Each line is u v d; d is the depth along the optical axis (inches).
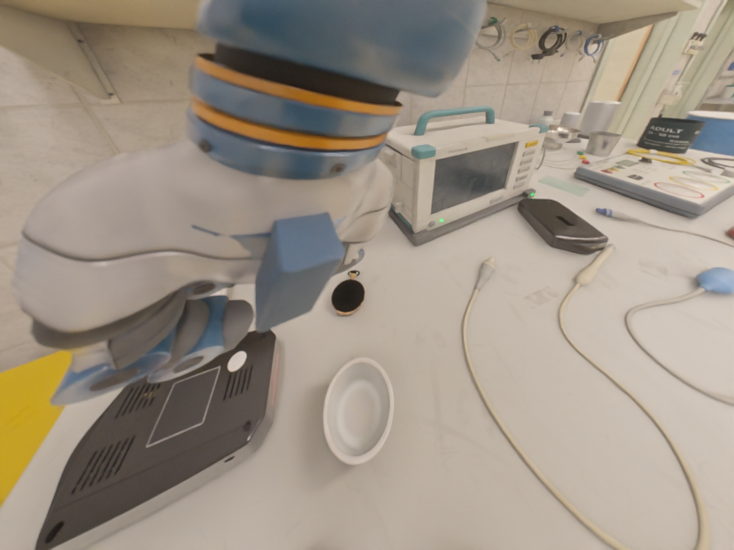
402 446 6.03
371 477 5.57
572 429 6.27
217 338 3.21
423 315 9.31
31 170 12.80
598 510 5.10
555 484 5.44
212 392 6.45
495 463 5.74
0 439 11.44
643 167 20.33
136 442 5.59
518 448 5.91
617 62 60.95
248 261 2.11
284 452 5.96
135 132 14.22
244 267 2.14
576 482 5.46
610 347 8.13
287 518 5.07
